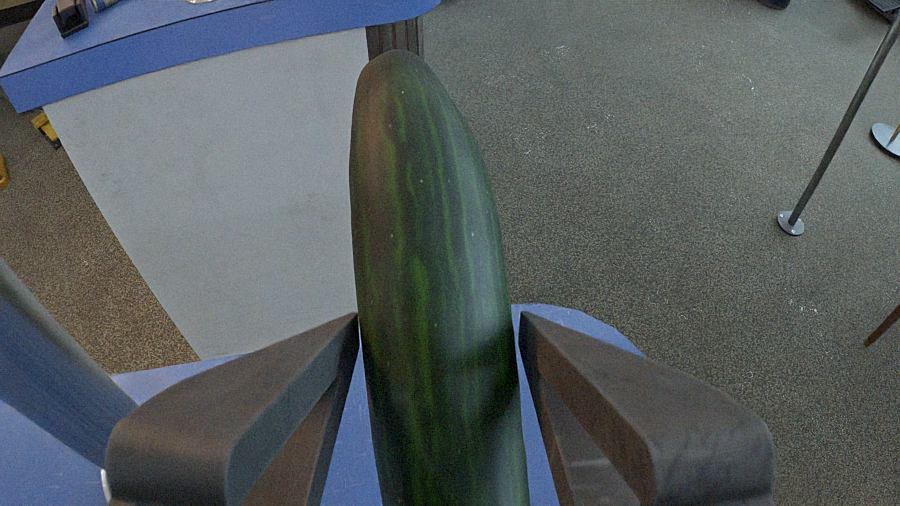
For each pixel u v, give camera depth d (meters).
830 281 1.451
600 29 2.209
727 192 1.658
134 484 0.068
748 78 2.040
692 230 1.567
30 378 0.159
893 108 1.992
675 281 1.463
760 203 1.632
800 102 1.964
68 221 1.624
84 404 0.187
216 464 0.068
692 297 1.432
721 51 2.151
